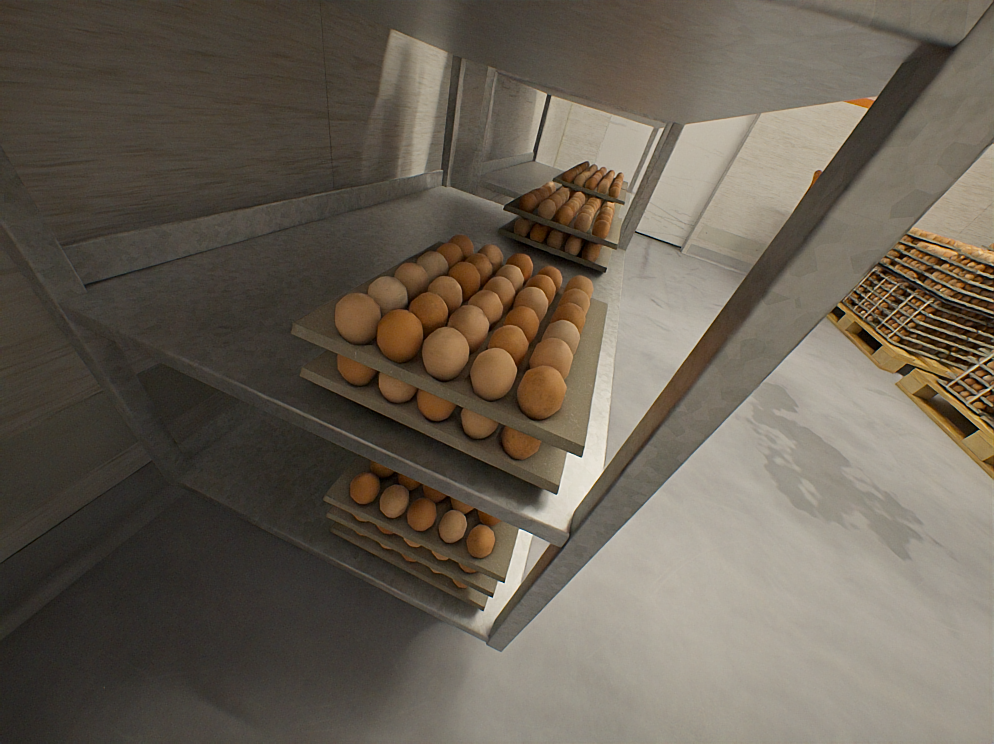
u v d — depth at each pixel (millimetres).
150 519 708
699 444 210
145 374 612
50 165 425
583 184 1317
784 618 866
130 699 526
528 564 819
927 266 2377
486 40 421
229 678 567
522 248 871
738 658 771
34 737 481
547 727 612
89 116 440
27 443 498
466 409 335
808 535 1090
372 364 312
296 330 320
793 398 1753
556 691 653
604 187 1294
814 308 151
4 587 539
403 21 497
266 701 557
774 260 156
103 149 463
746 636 811
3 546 521
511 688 641
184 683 551
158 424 535
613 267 928
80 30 408
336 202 735
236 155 624
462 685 628
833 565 1025
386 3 372
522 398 294
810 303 150
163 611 609
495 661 666
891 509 1280
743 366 175
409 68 965
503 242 871
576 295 439
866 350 2531
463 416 340
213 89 554
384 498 490
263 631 620
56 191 438
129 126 478
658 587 851
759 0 112
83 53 417
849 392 1964
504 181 1460
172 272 465
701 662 748
